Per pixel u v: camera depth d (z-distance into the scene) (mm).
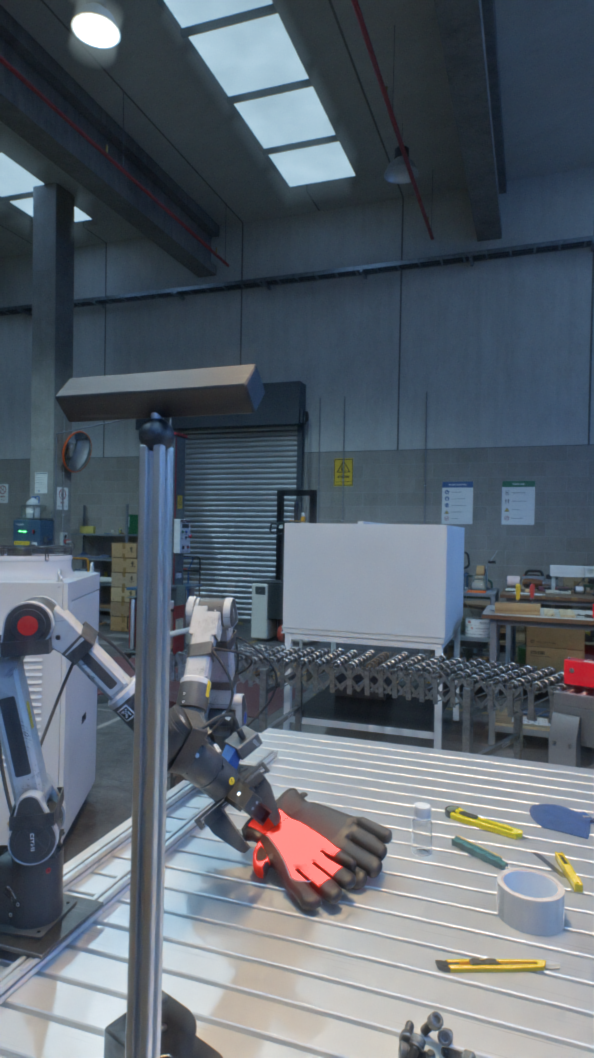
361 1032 771
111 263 11296
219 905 1020
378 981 857
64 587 2743
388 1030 779
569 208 8904
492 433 9205
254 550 10326
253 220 10409
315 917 993
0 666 904
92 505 11401
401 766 1645
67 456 9444
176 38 6681
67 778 2815
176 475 7296
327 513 9994
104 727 4688
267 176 9140
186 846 1206
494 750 3120
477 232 9016
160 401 514
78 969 871
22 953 867
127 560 9127
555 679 2989
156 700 517
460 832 1284
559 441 8919
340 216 9955
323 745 1789
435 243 9485
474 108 6455
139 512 522
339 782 1526
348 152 8545
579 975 880
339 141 8314
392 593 4019
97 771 3835
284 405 9915
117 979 853
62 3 6299
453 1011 811
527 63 6952
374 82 7250
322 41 6678
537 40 6642
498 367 9185
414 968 885
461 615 4873
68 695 2795
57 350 9473
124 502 11188
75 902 969
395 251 9675
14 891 911
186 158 8752
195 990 834
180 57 6938
